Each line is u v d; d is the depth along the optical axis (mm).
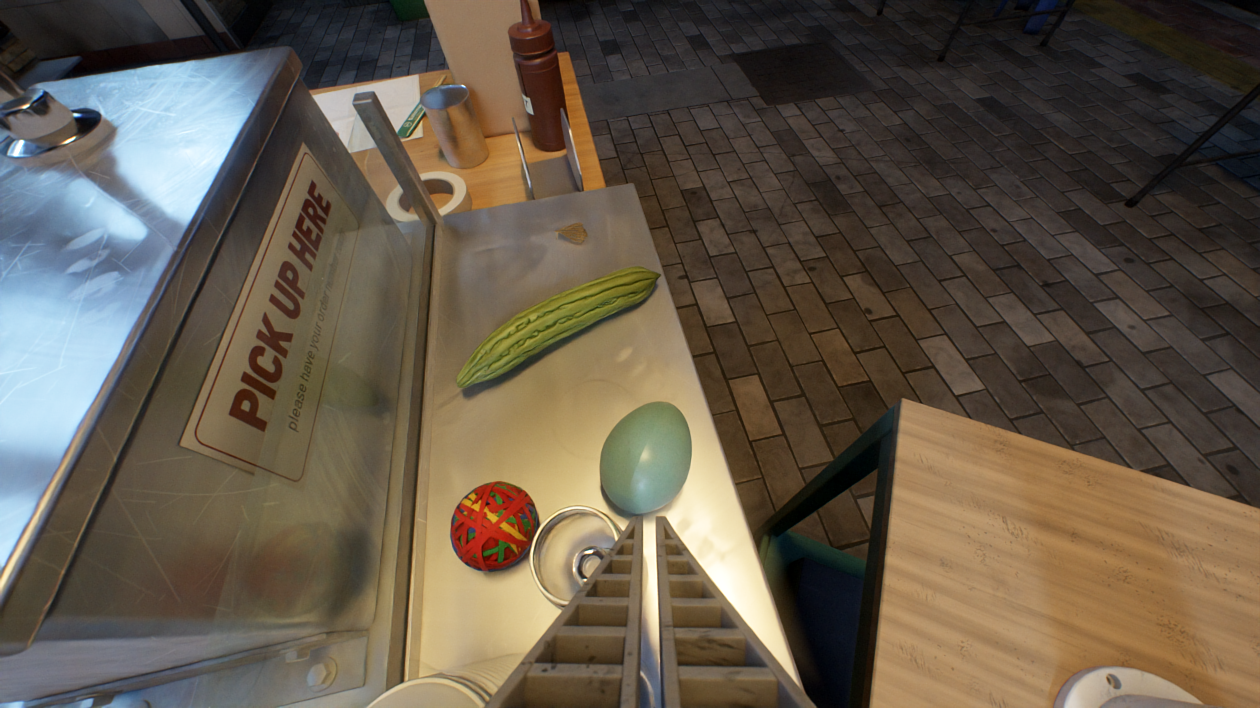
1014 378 1260
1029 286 1444
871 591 358
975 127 1956
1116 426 1168
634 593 106
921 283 1472
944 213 1656
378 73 2521
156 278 169
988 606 329
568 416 332
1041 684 302
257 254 224
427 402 333
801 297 1462
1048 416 1195
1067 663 307
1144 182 1702
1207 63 2173
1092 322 1355
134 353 152
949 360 1304
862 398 1248
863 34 2516
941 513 366
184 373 173
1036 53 2303
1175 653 307
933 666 310
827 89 2196
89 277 171
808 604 765
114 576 136
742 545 277
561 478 306
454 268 425
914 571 344
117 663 175
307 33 2895
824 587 778
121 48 2683
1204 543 344
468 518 244
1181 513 357
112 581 136
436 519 294
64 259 178
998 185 1733
